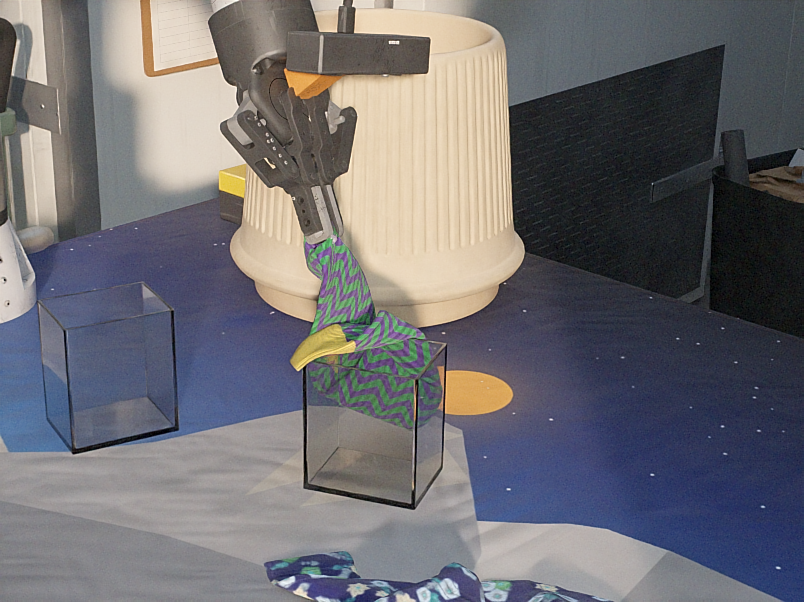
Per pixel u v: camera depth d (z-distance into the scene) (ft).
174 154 7.449
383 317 3.263
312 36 3.032
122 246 4.822
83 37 6.815
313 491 3.328
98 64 6.931
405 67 3.277
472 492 3.339
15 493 3.291
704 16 10.653
